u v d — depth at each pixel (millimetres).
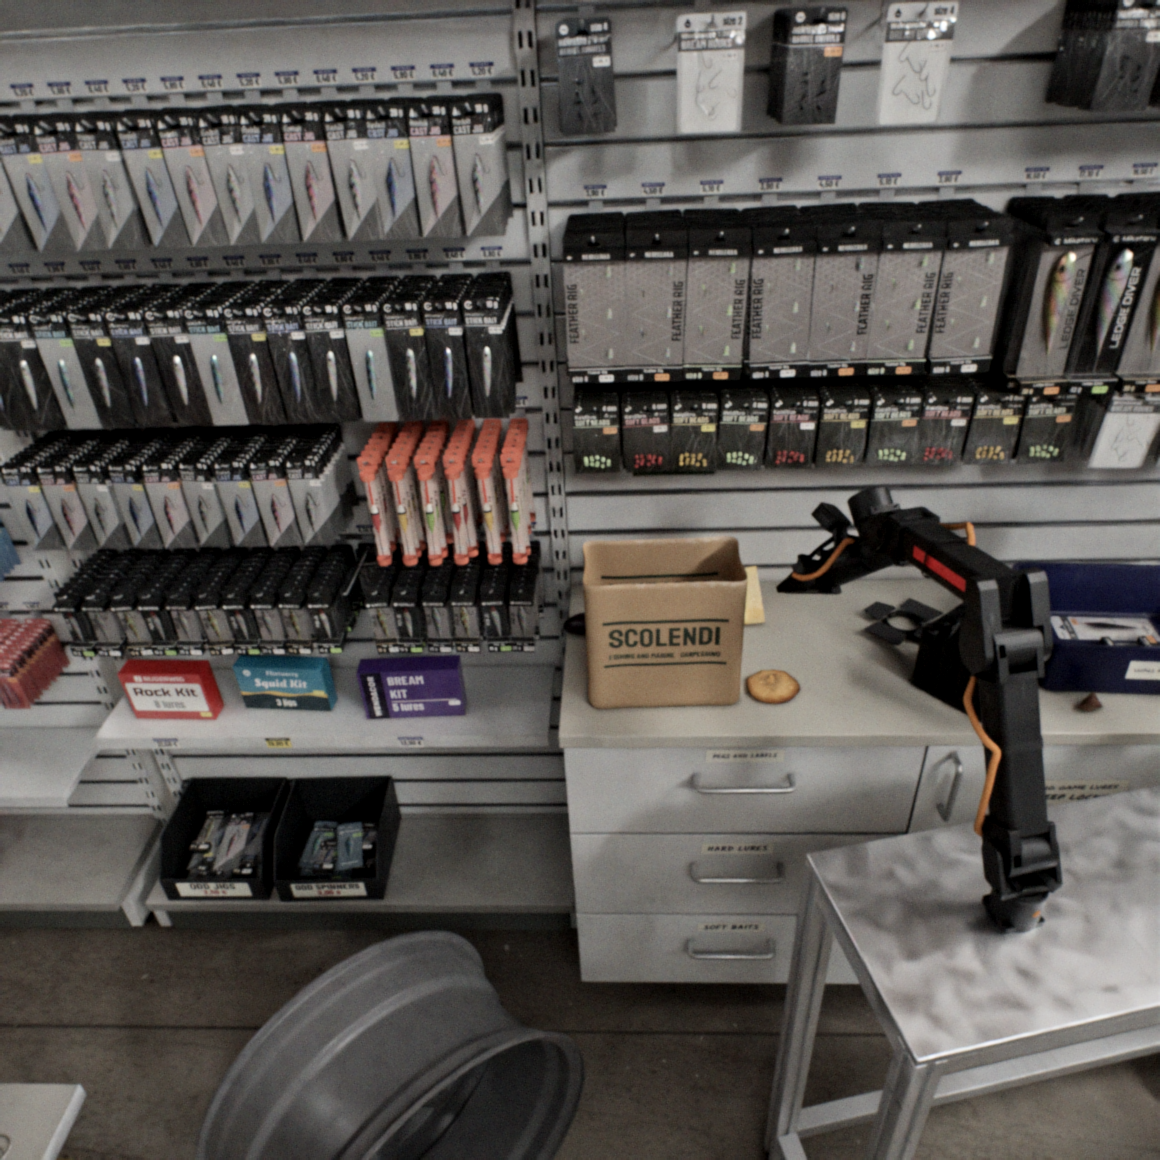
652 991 2078
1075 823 1304
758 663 1673
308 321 1433
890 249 1327
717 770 1598
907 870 1250
